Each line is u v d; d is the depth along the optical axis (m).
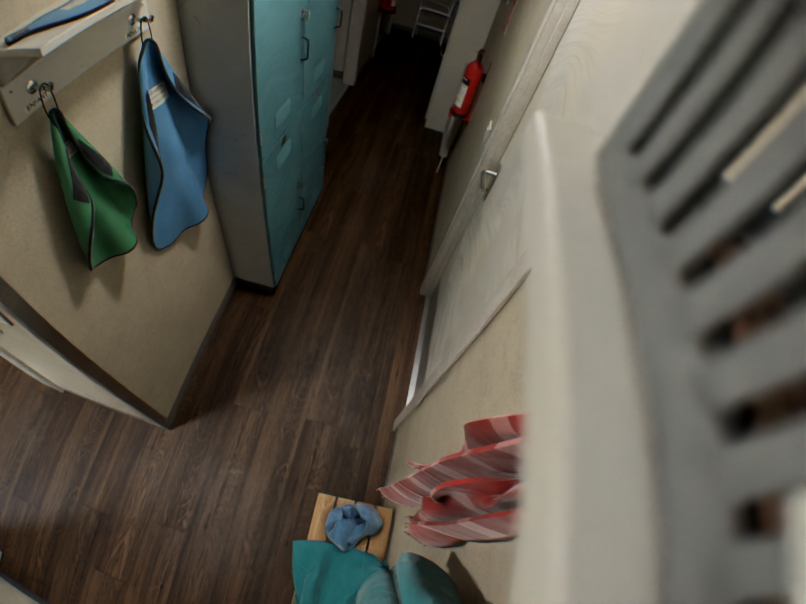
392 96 3.551
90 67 0.652
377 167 2.910
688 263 0.072
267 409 1.798
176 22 0.875
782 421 0.077
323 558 1.143
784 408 0.080
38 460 1.350
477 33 2.579
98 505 1.354
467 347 1.001
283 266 2.083
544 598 0.056
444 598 0.460
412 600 0.421
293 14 1.101
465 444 0.537
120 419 1.574
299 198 2.002
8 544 1.104
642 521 0.064
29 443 1.370
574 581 0.056
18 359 1.214
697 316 0.066
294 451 1.728
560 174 0.118
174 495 1.482
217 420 1.707
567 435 0.071
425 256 2.543
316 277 2.258
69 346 0.856
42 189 0.644
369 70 3.756
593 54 0.768
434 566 0.564
